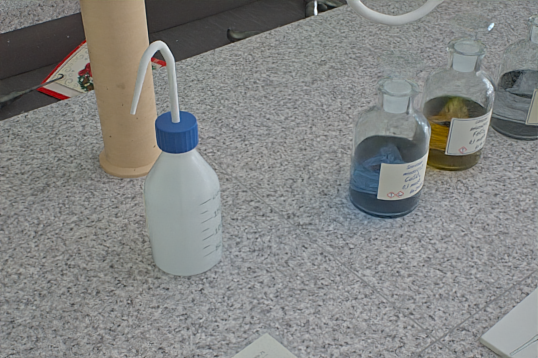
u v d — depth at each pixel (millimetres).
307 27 999
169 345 556
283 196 702
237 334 565
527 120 762
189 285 606
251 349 552
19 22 1049
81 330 567
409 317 581
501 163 749
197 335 564
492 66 914
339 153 760
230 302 592
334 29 994
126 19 631
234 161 747
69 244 645
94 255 634
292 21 1245
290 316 580
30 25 1061
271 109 828
